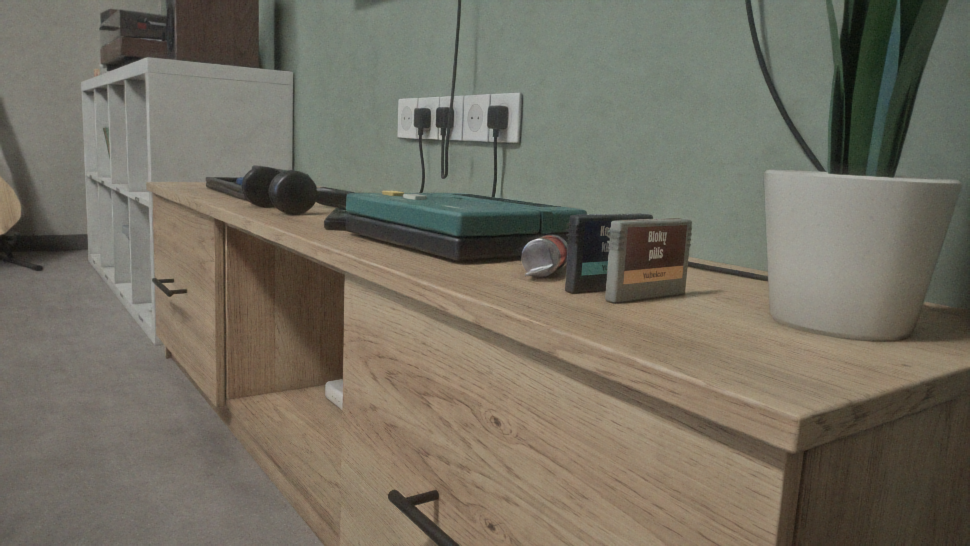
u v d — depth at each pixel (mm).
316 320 1492
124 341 2035
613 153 1064
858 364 478
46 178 3387
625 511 499
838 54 555
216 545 1052
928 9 520
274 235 1038
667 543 469
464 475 670
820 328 552
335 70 1867
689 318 589
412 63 1537
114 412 1524
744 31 872
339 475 1119
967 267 688
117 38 2311
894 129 549
